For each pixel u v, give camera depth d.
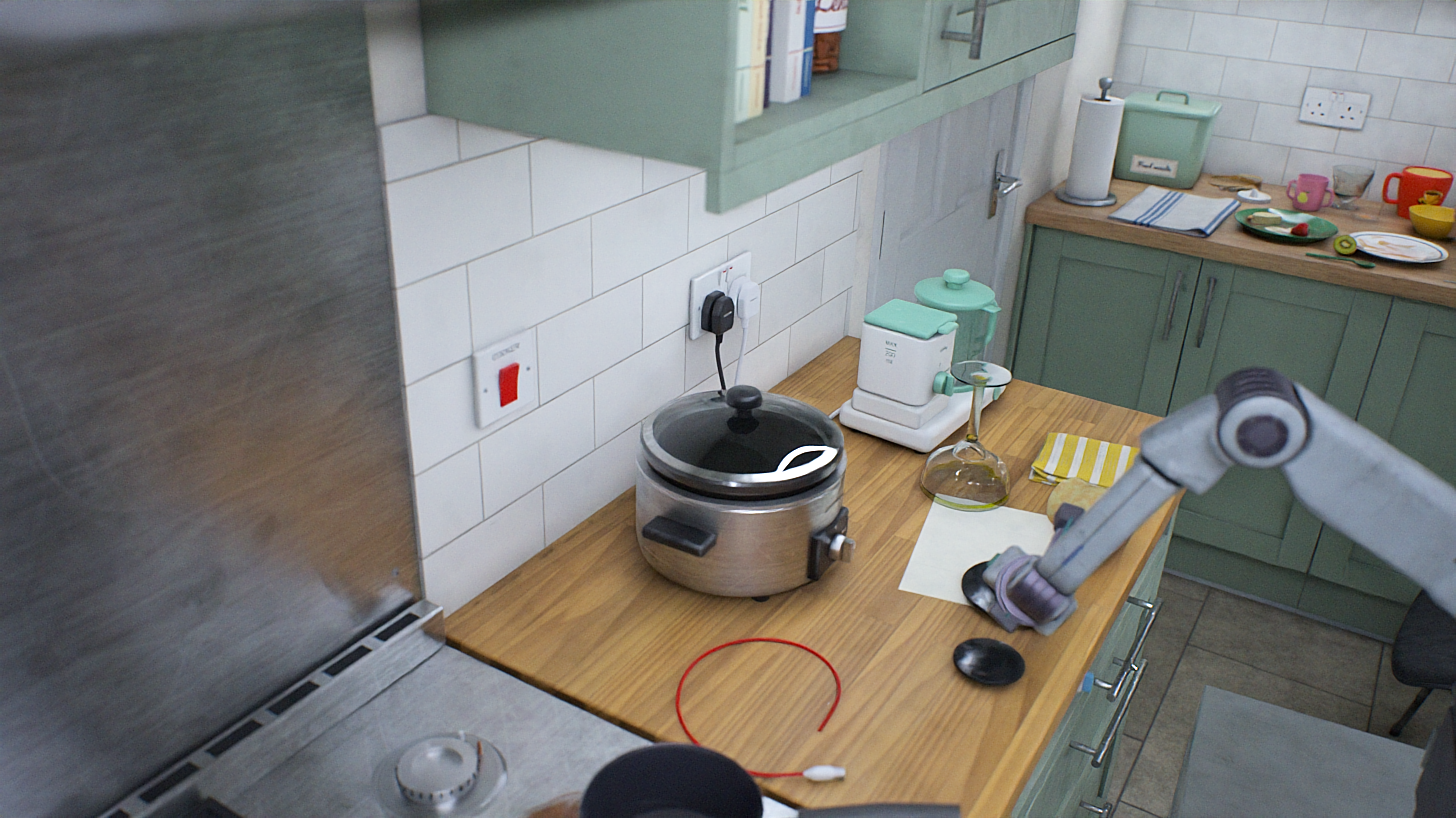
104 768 0.961
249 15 0.353
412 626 1.199
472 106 1.042
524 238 1.228
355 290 1.055
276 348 0.997
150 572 0.949
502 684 1.199
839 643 1.273
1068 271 2.841
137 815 0.963
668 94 0.930
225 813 0.994
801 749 1.125
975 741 1.144
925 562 1.419
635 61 0.935
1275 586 2.920
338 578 1.135
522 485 1.342
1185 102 2.961
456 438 1.220
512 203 1.197
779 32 1.065
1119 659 1.644
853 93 1.140
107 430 0.882
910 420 1.635
